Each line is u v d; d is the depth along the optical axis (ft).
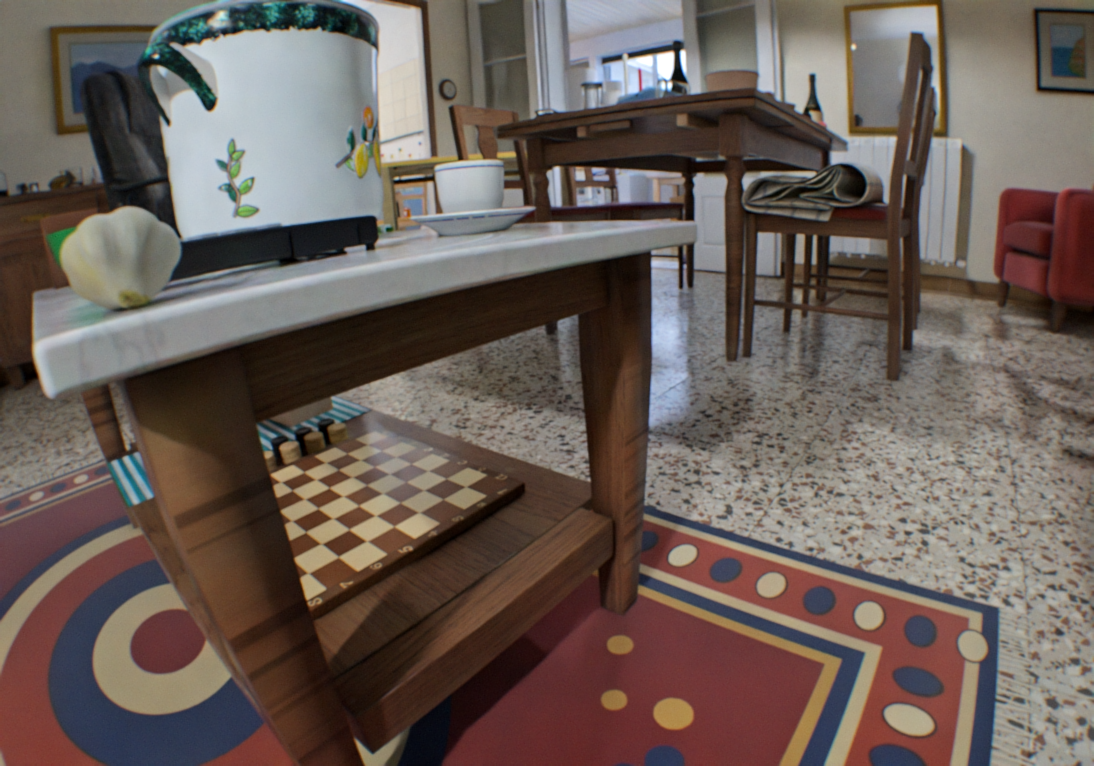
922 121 3.949
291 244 0.993
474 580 1.552
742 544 2.403
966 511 2.433
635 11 16.633
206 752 1.391
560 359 5.510
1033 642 1.556
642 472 1.882
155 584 2.210
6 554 2.331
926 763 1.226
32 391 5.890
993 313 6.861
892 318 4.224
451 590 1.510
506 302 1.256
